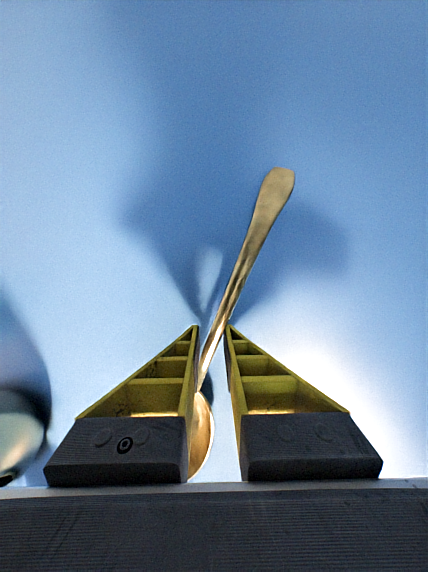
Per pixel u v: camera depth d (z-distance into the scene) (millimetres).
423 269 101
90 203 163
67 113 161
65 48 156
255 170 121
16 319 207
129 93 142
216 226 132
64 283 180
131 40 138
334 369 118
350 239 109
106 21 143
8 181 191
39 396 207
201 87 126
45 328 194
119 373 170
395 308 106
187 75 128
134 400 74
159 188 142
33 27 164
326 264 114
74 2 149
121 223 155
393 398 110
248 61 117
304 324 121
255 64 116
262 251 124
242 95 119
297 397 74
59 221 175
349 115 104
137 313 158
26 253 192
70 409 194
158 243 147
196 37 125
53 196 174
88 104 154
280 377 74
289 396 75
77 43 152
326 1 103
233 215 128
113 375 172
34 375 206
